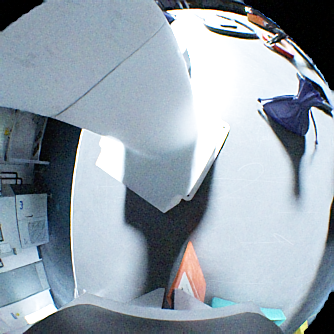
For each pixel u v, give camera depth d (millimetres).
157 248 210
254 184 141
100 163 158
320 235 62
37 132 1895
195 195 181
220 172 164
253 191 142
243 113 138
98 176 260
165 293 81
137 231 225
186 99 61
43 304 2358
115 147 147
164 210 124
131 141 80
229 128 152
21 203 1370
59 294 2437
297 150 97
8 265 1609
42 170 2126
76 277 335
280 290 98
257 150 136
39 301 2248
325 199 61
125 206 234
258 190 139
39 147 1779
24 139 1819
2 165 1499
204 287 158
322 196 67
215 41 124
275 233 123
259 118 127
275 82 90
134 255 230
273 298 102
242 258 148
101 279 279
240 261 149
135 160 136
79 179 289
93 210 271
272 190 127
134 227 227
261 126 127
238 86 133
